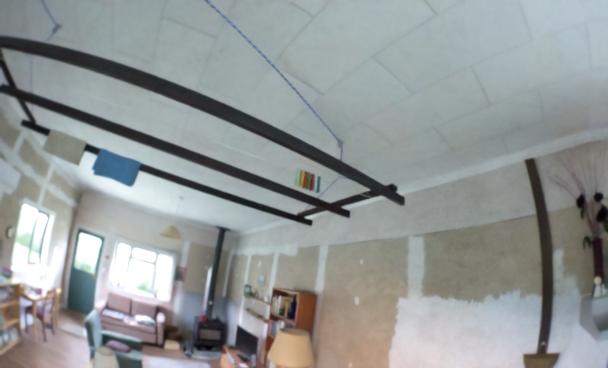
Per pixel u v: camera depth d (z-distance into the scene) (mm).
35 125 516
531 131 922
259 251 4128
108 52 676
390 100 1035
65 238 2752
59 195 2300
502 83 726
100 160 827
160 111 1223
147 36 663
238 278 4681
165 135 1507
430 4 515
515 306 945
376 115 1161
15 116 701
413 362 1350
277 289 2713
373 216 2179
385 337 1631
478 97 859
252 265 4223
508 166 1218
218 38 749
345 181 2005
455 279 1353
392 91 975
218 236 4934
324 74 940
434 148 1344
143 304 3597
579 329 527
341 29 701
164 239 4532
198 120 1330
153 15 564
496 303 1057
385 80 919
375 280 1923
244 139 1529
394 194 1003
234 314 4290
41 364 732
